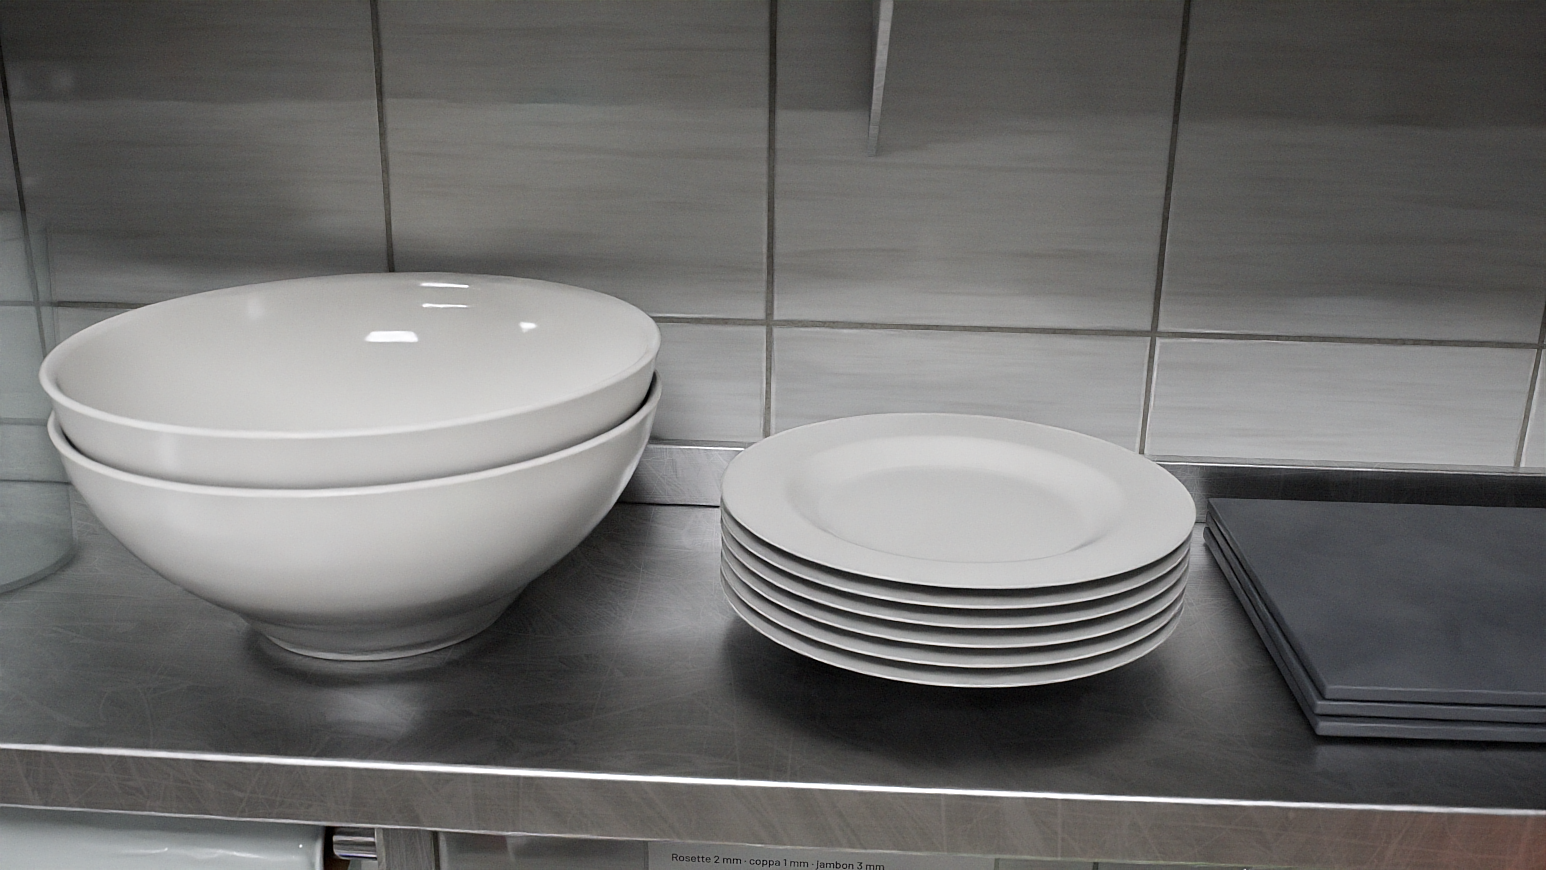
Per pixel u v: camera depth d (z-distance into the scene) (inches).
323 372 28.40
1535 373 29.18
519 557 22.21
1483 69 27.22
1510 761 21.31
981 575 21.63
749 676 23.59
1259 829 20.41
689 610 25.88
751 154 28.60
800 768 20.97
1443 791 20.53
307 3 28.10
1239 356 29.37
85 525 29.14
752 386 30.20
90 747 21.17
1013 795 20.47
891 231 28.95
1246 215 28.43
